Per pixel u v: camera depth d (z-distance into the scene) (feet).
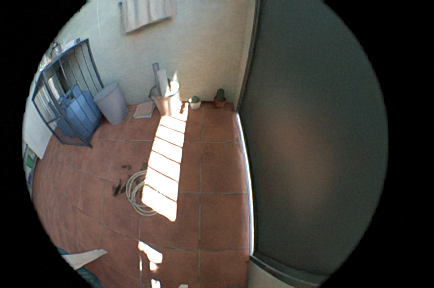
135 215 1.516
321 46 0.308
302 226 0.542
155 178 1.903
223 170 2.057
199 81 2.623
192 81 2.621
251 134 1.949
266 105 1.380
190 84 2.690
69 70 1.322
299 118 0.779
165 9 0.973
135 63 2.049
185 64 2.242
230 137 2.456
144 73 2.321
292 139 0.889
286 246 0.610
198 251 1.267
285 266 0.429
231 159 2.178
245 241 1.348
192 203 1.727
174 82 2.489
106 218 1.354
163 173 1.991
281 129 1.072
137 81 2.477
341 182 0.315
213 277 0.957
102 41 1.239
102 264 0.639
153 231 1.404
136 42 1.608
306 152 0.697
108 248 0.980
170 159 2.149
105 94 1.912
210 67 2.313
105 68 1.912
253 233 1.311
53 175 1.393
